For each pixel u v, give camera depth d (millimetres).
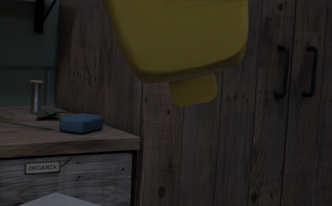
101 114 2184
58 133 1991
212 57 262
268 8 2154
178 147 2073
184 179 2095
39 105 2246
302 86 2250
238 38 260
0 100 2348
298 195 2298
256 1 2131
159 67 263
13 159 1857
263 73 2176
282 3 2175
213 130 2119
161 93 2025
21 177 1869
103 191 1981
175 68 263
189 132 2083
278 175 2251
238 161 2174
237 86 2138
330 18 2267
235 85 2135
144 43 258
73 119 1991
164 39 257
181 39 258
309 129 2284
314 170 2318
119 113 2105
